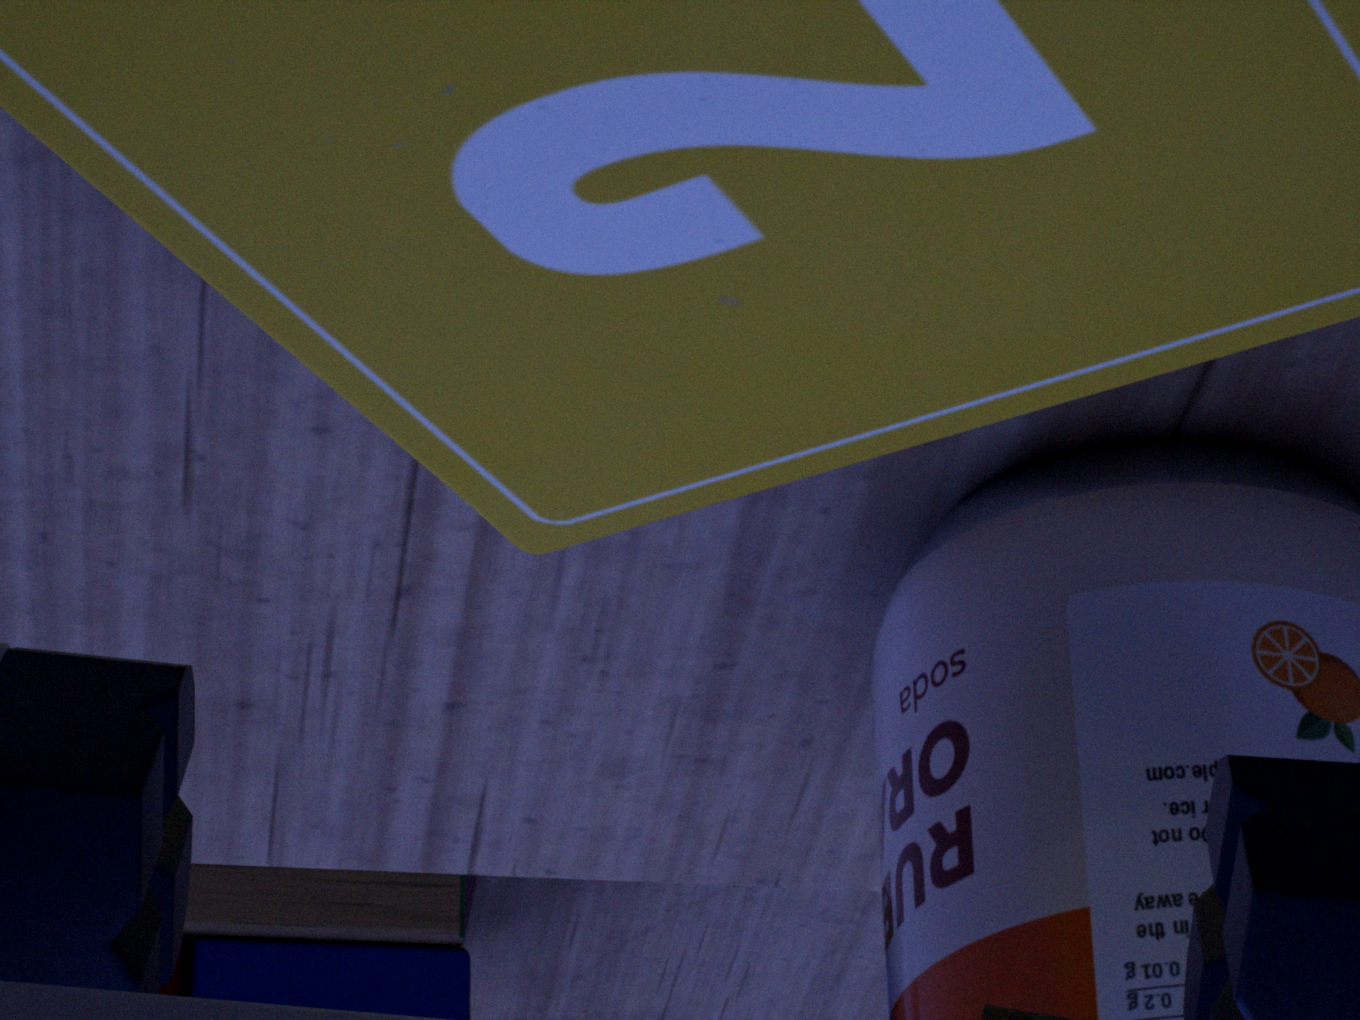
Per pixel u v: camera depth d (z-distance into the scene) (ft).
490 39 1.050
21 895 0.627
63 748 0.629
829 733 1.617
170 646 1.541
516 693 1.581
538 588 1.505
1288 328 1.183
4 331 1.340
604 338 1.181
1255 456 1.411
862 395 1.212
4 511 1.447
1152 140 1.096
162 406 1.385
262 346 1.352
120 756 0.629
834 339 1.184
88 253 1.300
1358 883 0.622
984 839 1.342
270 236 1.130
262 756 1.626
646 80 1.068
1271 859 0.627
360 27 1.045
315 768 1.637
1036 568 1.376
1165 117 1.087
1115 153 1.101
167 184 1.107
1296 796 0.647
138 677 0.654
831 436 1.233
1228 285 1.161
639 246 1.138
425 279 1.151
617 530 1.283
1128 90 1.076
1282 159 1.105
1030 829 1.330
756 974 3.306
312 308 1.164
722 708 1.596
